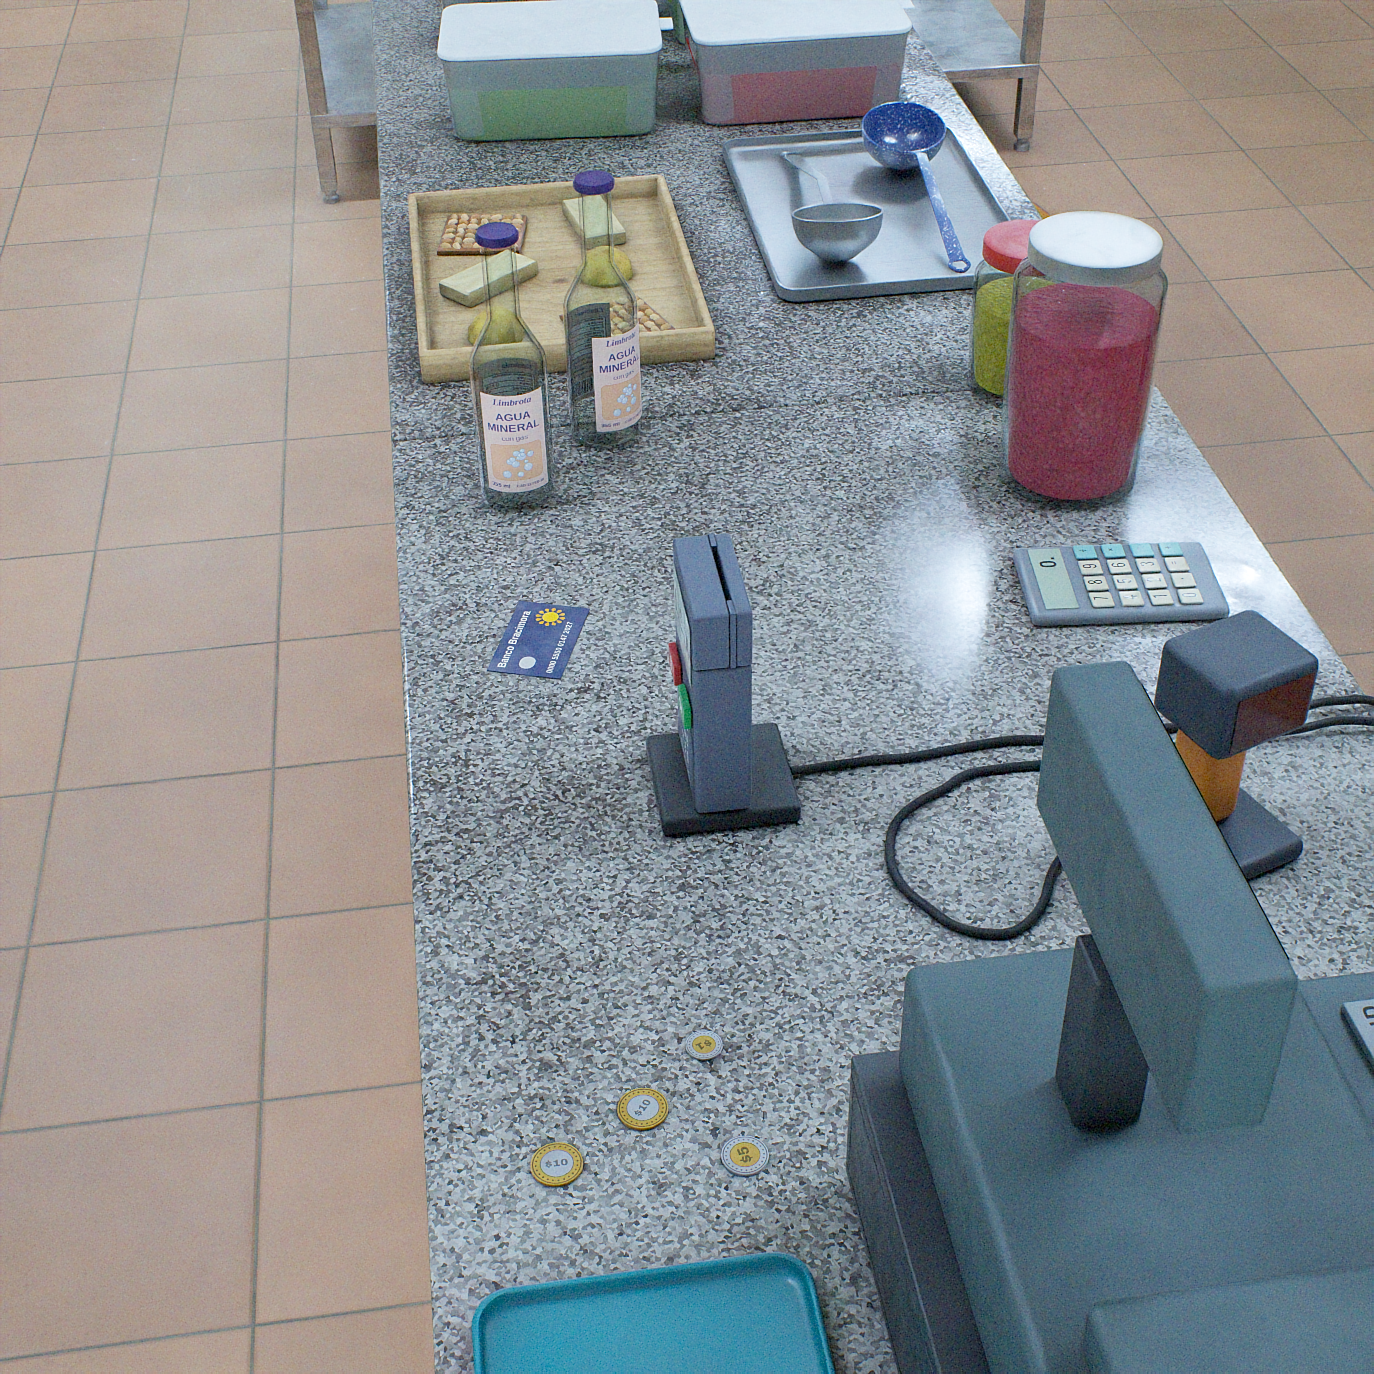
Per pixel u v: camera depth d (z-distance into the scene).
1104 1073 0.814
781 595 1.442
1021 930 1.160
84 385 3.584
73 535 3.190
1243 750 1.139
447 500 1.552
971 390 1.676
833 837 1.233
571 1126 1.055
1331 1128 0.833
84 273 3.949
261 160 4.384
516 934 1.170
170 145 4.461
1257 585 1.441
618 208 1.961
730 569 1.172
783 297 1.809
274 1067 2.288
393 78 2.273
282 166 4.356
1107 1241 0.790
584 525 1.520
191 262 3.980
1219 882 0.711
